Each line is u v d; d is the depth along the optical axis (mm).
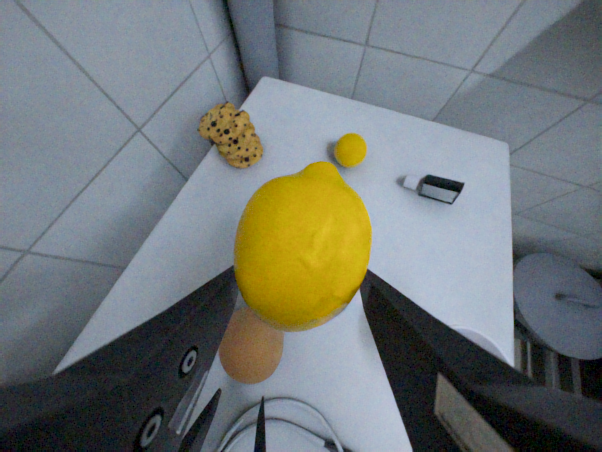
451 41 401
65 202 289
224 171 370
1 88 205
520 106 452
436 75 460
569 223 688
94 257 355
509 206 351
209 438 229
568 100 412
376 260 310
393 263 309
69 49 241
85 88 267
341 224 61
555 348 644
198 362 63
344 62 507
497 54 392
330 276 61
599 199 573
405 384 60
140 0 289
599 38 328
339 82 557
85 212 318
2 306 262
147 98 347
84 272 347
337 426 234
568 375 965
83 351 259
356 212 67
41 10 211
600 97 389
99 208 335
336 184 69
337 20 438
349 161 337
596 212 613
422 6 373
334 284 63
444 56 425
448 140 406
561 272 721
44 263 290
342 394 246
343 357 261
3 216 237
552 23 334
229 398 243
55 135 255
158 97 365
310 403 242
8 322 273
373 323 79
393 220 336
